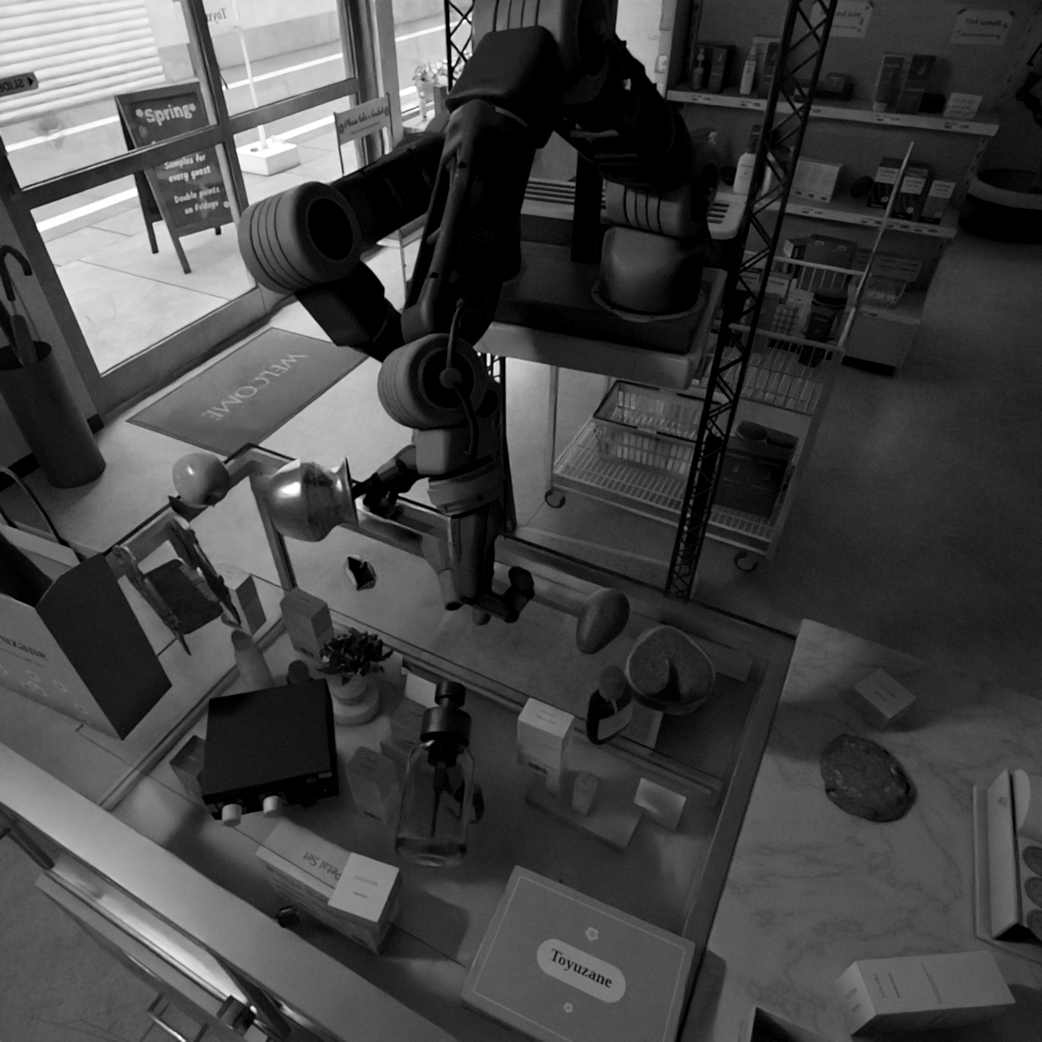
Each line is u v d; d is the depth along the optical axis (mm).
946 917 659
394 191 832
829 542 2358
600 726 761
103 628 735
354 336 814
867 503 2501
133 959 1015
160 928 1013
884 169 2790
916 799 742
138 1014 1394
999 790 710
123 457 2718
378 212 823
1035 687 1940
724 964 631
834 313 1903
